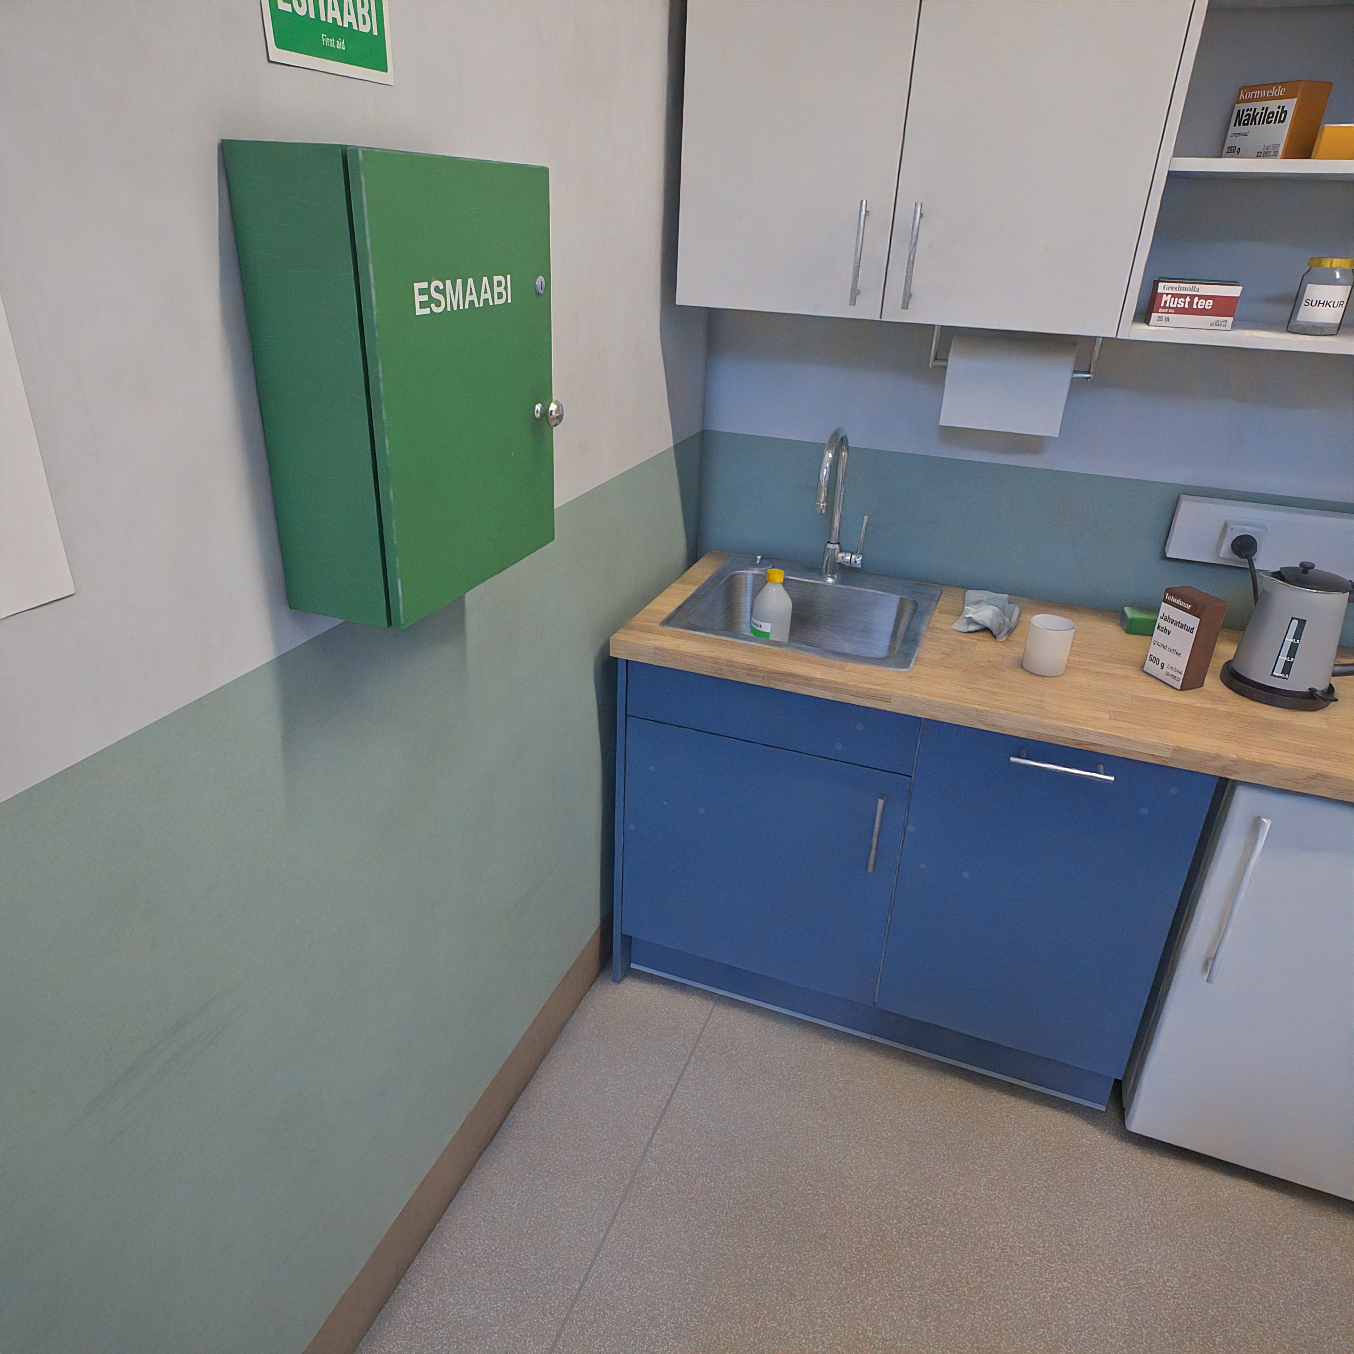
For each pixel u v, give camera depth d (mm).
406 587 1056
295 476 1034
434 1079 1675
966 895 1924
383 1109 1533
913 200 1708
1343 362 1863
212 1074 1148
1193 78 1751
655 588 2242
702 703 1964
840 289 1805
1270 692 1779
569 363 1643
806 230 1787
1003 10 1563
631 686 2008
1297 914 1692
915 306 1772
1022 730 1709
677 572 2366
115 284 844
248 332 988
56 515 832
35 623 833
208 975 1109
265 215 926
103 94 805
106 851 946
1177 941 1859
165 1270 1139
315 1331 1472
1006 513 2180
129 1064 1026
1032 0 1545
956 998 2027
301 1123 1334
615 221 1705
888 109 1669
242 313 977
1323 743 1656
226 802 1083
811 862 2022
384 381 957
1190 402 1974
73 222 800
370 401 974
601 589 1950
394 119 1132
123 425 876
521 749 1747
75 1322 1028
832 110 1698
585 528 1825
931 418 2157
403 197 934
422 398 1020
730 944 2185
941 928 1974
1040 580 2211
